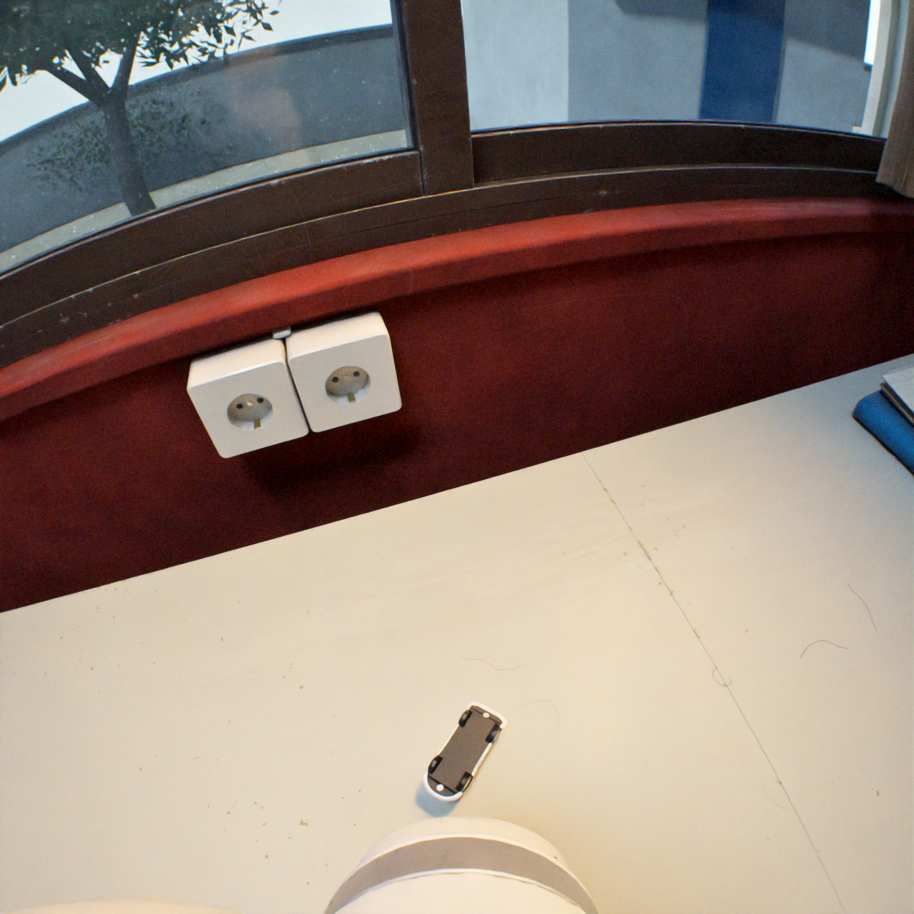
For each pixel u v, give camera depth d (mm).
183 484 503
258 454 508
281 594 439
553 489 496
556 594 420
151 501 504
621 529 458
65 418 406
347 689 377
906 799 259
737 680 351
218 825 307
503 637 398
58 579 536
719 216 457
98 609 436
